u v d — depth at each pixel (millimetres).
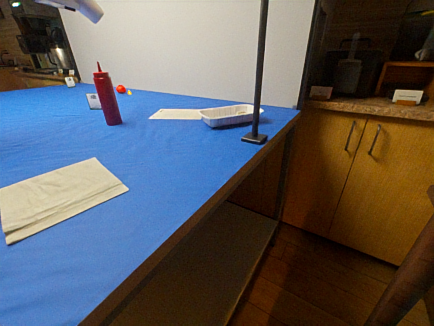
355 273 1136
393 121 829
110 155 517
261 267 1173
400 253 1034
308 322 934
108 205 348
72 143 589
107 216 325
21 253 266
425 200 884
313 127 1002
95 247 273
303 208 1225
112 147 561
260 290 1061
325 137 992
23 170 456
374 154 913
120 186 393
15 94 1310
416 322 929
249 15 854
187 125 720
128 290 244
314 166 1081
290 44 817
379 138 878
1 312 206
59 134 655
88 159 478
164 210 336
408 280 510
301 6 748
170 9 1037
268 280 1108
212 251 1010
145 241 281
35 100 1135
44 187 390
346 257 1224
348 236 1146
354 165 975
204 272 914
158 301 810
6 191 372
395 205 954
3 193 367
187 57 1101
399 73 1101
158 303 804
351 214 1084
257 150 533
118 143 585
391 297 556
